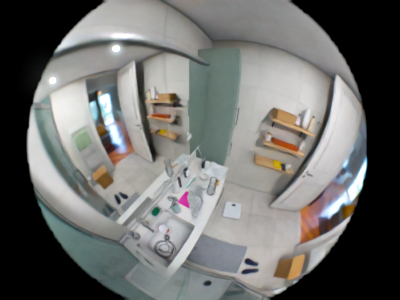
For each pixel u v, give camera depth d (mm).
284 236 699
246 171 1611
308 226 554
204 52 658
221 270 511
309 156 866
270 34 320
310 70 376
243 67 871
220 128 1013
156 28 251
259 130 1182
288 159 1111
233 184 1875
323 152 483
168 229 640
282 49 462
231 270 483
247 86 980
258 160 1250
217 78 761
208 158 1303
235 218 1243
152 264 266
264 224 1051
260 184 1595
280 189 1408
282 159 1169
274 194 1523
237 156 1554
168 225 697
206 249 848
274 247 608
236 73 664
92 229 170
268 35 351
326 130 399
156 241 536
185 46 517
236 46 739
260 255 583
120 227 376
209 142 1167
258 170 1481
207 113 994
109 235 269
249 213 1299
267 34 343
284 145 925
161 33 299
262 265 401
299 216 877
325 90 336
